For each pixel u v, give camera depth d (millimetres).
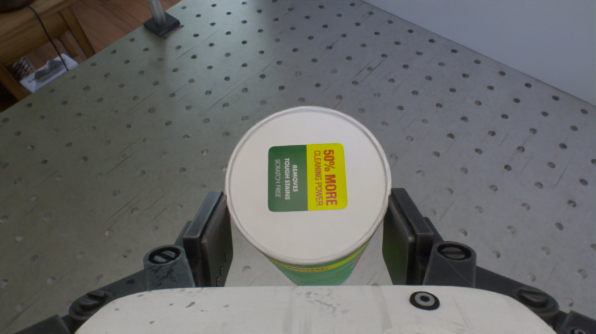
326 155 159
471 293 84
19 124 739
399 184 627
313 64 791
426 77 761
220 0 930
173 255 116
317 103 732
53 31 1436
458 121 692
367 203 151
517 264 546
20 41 1369
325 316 76
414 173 637
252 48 828
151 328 75
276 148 163
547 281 530
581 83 687
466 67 766
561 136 663
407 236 121
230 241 160
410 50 801
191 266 119
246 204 155
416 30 835
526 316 76
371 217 149
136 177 658
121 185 651
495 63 769
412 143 670
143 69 808
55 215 625
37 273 572
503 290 103
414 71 767
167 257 117
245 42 847
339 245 146
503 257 552
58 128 729
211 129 709
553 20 652
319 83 761
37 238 604
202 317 77
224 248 148
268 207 154
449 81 747
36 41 1410
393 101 726
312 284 239
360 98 734
